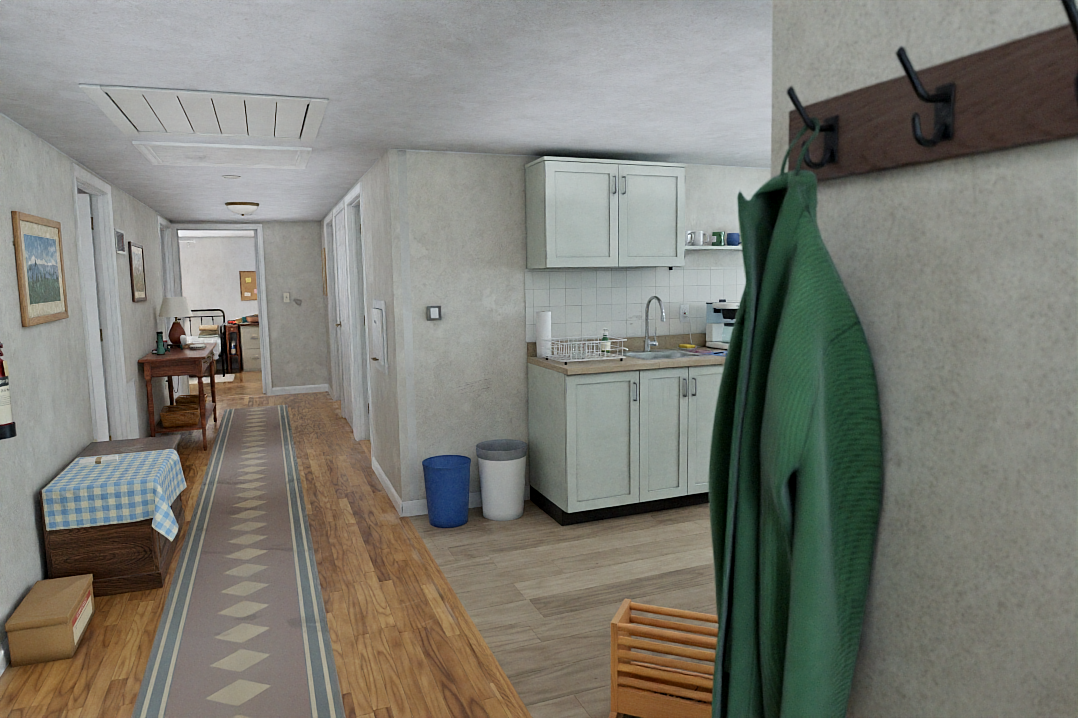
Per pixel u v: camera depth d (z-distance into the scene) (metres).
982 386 0.716
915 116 0.699
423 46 2.182
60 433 3.433
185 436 6.366
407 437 4.101
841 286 0.822
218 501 4.451
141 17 1.873
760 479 0.866
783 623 0.853
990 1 0.680
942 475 0.765
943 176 0.743
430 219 4.021
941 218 0.749
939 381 0.763
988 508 0.716
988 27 0.684
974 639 0.737
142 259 6.001
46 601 2.677
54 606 2.635
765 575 0.854
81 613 2.748
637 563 3.406
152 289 6.543
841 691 0.836
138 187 5.207
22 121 3.010
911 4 0.765
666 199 4.201
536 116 3.178
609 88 2.717
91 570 3.083
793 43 0.940
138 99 2.686
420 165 3.969
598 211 4.046
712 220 4.717
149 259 6.464
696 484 4.149
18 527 2.784
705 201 4.682
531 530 3.878
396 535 3.831
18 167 3.031
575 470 3.840
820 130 0.854
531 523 3.988
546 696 2.330
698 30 2.075
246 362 10.846
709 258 4.738
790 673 0.815
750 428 0.855
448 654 2.603
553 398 3.944
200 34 2.020
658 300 4.289
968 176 0.716
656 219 4.190
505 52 2.258
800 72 0.931
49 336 3.351
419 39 2.117
